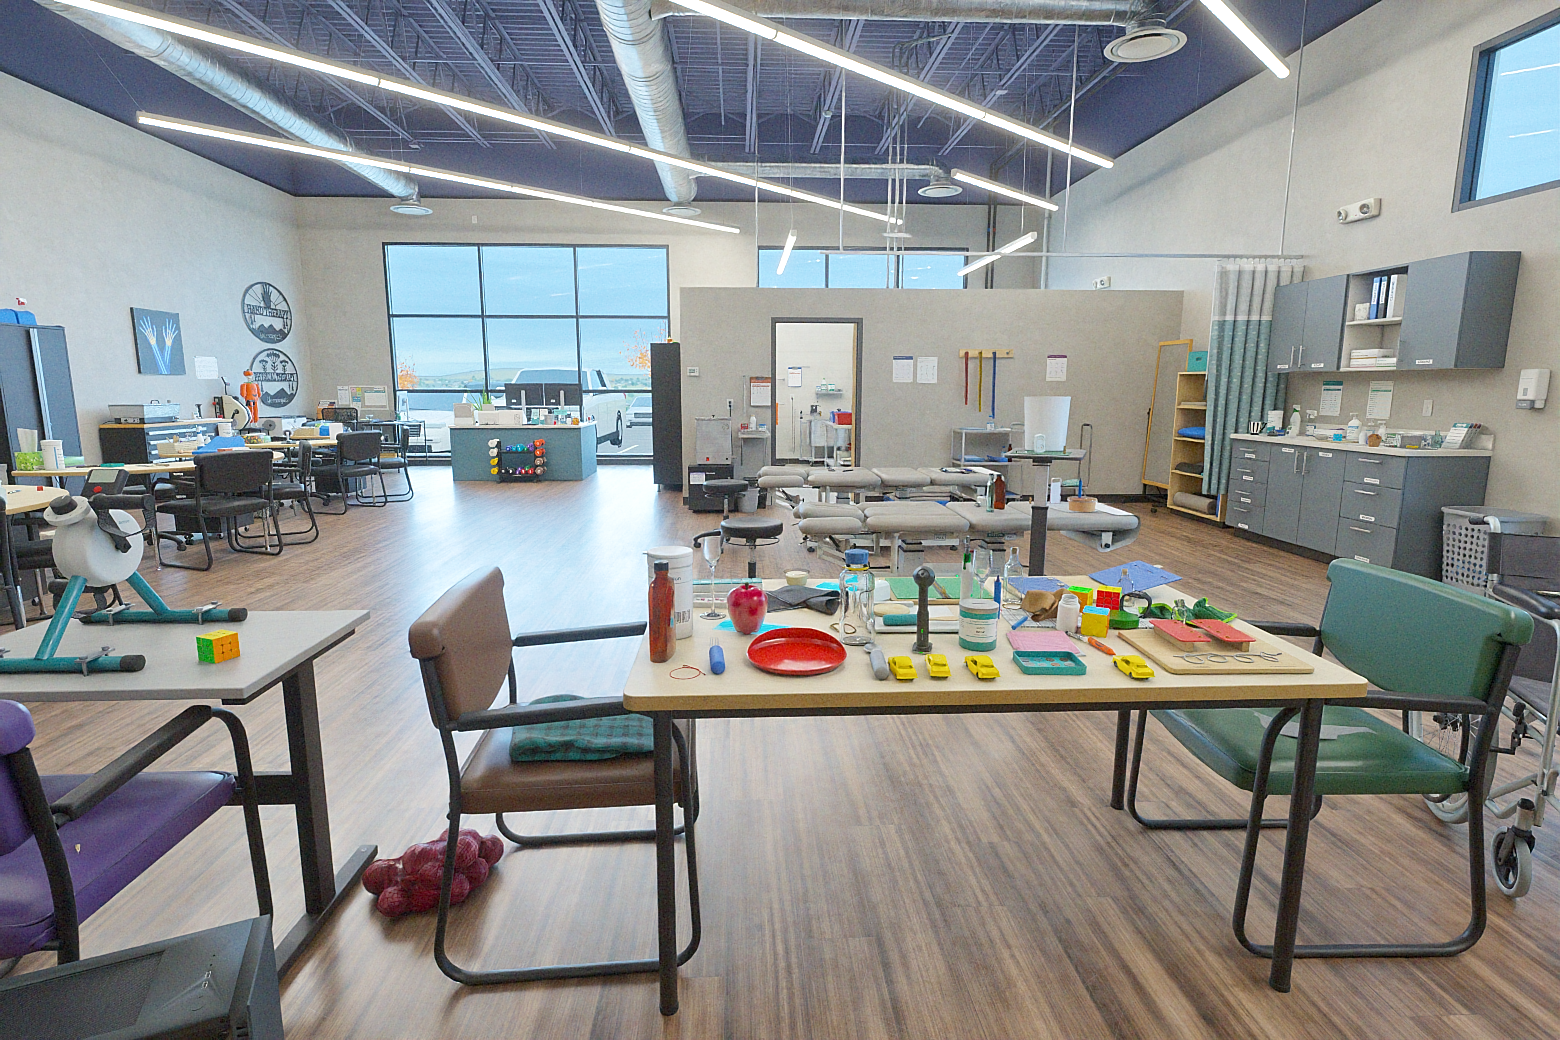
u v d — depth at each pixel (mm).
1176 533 7122
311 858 1919
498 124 12220
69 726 3081
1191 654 1683
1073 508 4649
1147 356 8729
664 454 9749
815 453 13295
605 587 5203
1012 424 8703
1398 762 1833
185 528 6726
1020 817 2440
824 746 2918
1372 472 5368
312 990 1740
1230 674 1615
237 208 10834
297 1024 1648
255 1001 1131
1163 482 8436
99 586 1819
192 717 1602
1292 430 6375
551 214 12472
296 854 2244
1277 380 6936
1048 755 2849
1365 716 2060
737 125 12392
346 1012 1680
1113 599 2032
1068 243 11620
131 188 8935
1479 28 5188
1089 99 10897
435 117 12160
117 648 1827
